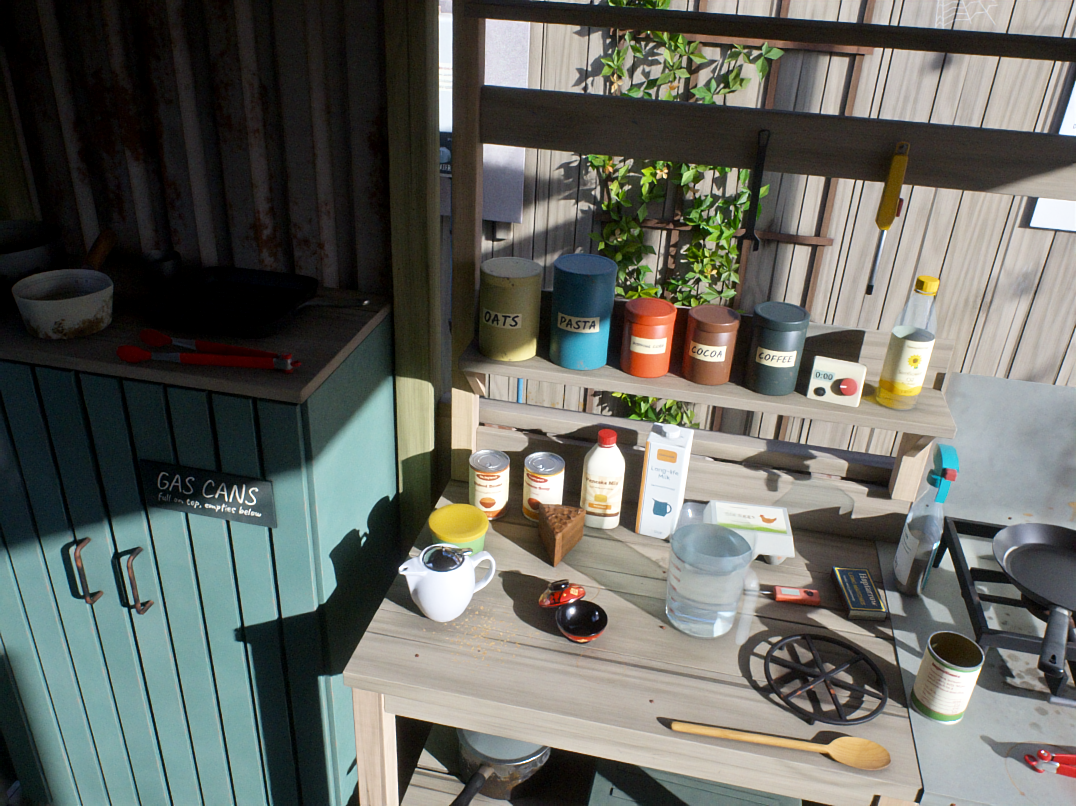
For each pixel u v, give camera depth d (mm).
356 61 1492
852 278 2728
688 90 2581
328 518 1496
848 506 1648
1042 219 2524
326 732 1667
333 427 1462
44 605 1669
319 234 1652
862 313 2771
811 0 2410
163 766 2038
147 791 1873
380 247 1638
